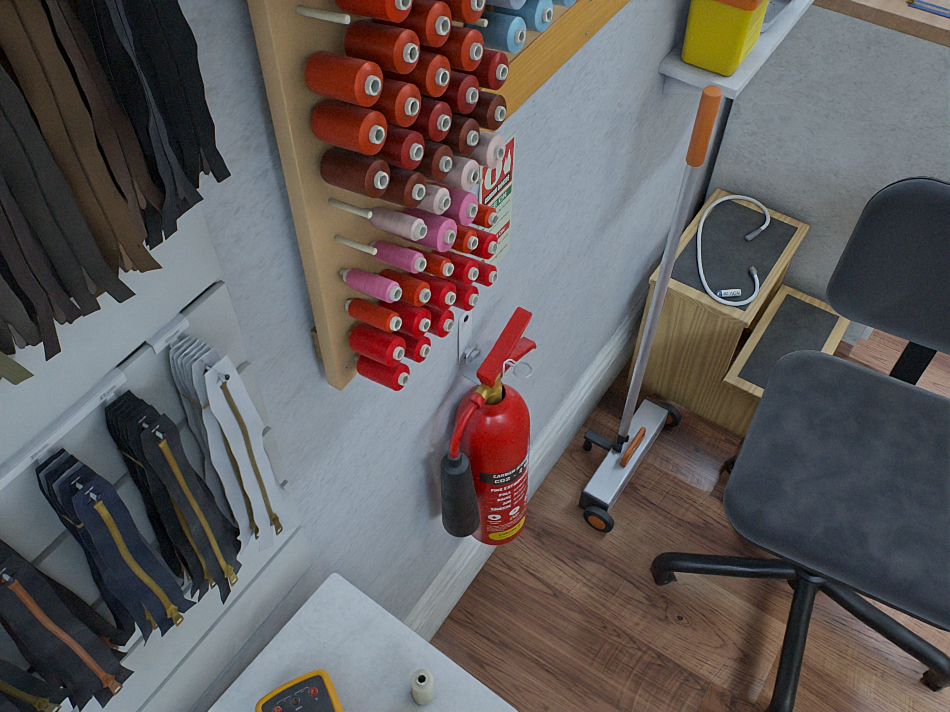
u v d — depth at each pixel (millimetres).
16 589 579
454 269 899
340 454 1069
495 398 1254
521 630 1818
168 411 709
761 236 1968
